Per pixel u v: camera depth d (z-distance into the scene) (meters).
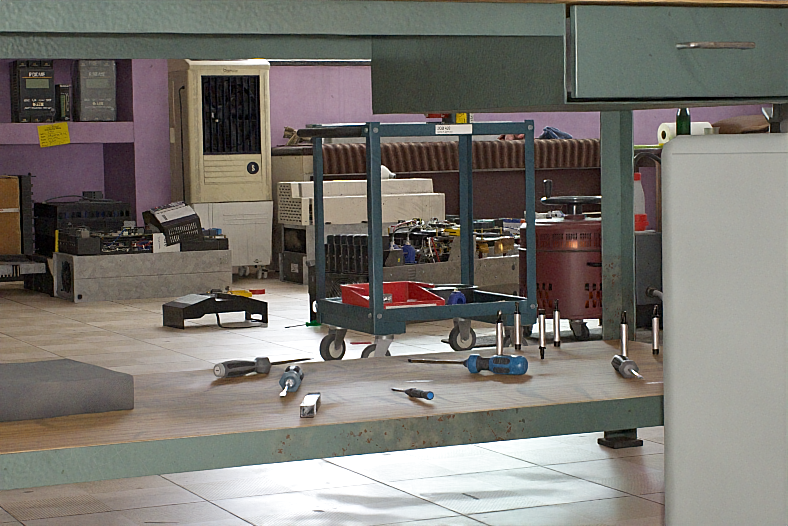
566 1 2.495
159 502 2.907
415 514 2.773
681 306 2.004
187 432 2.366
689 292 1.996
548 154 8.140
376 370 2.971
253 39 3.036
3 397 2.482
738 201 1.946
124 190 8.030
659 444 3.362
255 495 2.949
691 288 1.993
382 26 2.416
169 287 6.863
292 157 7.778
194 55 2.995
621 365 2.814
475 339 4.872
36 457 2.252
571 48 2.528
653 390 2.674
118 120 8.065
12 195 7.688
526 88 2.636
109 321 5.953
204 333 5.512
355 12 2.398
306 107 8.183
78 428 2.419
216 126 7.585
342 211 7.356
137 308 6.413
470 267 4.902
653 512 2.755
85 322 5.936
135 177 7.868
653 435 3.465
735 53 2.629
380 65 3.098
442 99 2.887
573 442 3.403
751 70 2.642
